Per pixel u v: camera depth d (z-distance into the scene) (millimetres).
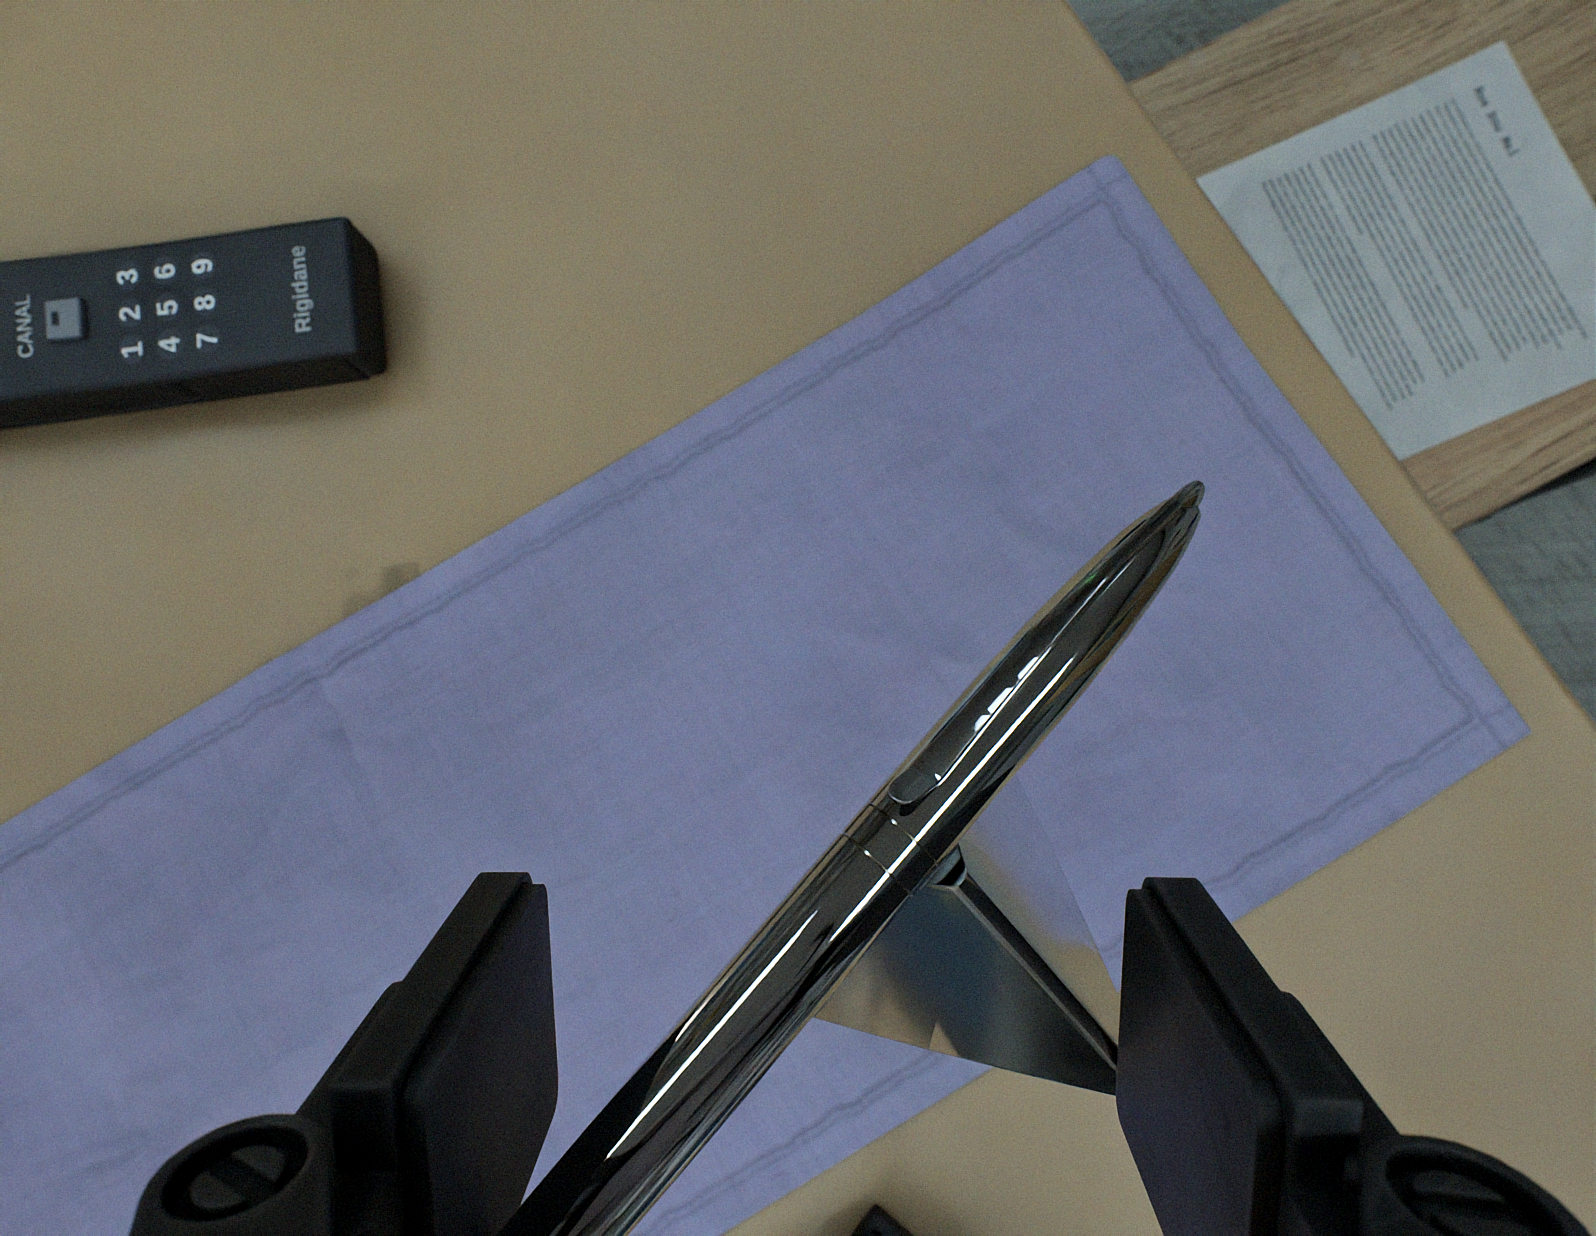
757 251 352
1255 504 331
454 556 344
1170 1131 105
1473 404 635
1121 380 338
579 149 360
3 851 341
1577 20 660
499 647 340
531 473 347
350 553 348
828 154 355
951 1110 315
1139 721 325
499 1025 106
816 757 329
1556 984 310
